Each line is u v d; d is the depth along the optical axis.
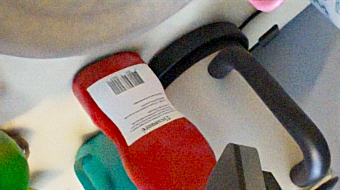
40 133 0.448
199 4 0.441
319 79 0.642
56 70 0.379
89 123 0.499
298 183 0.417
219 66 0.435
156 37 0.440
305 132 0.373
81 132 0.504
